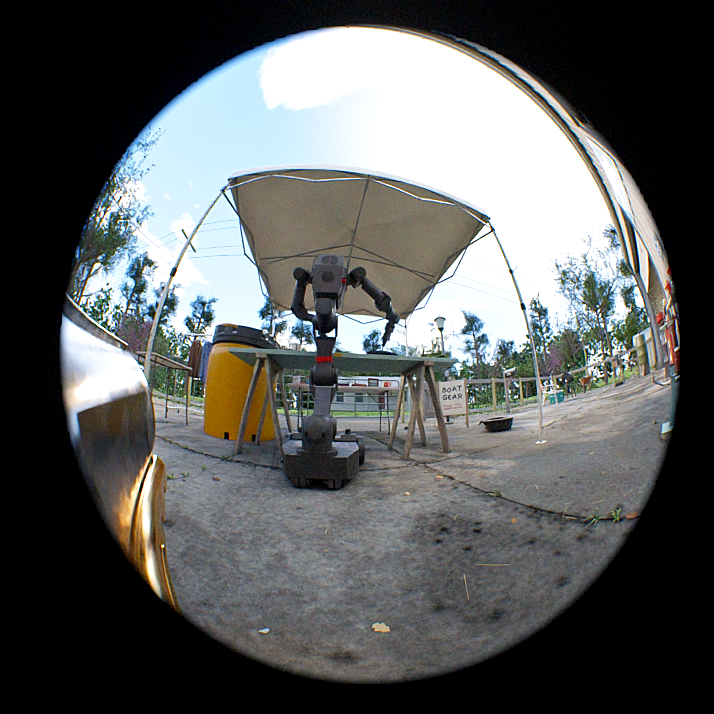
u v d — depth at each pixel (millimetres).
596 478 258
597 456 387
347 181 1586
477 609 95
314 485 832
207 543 209
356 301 4048
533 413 3255
